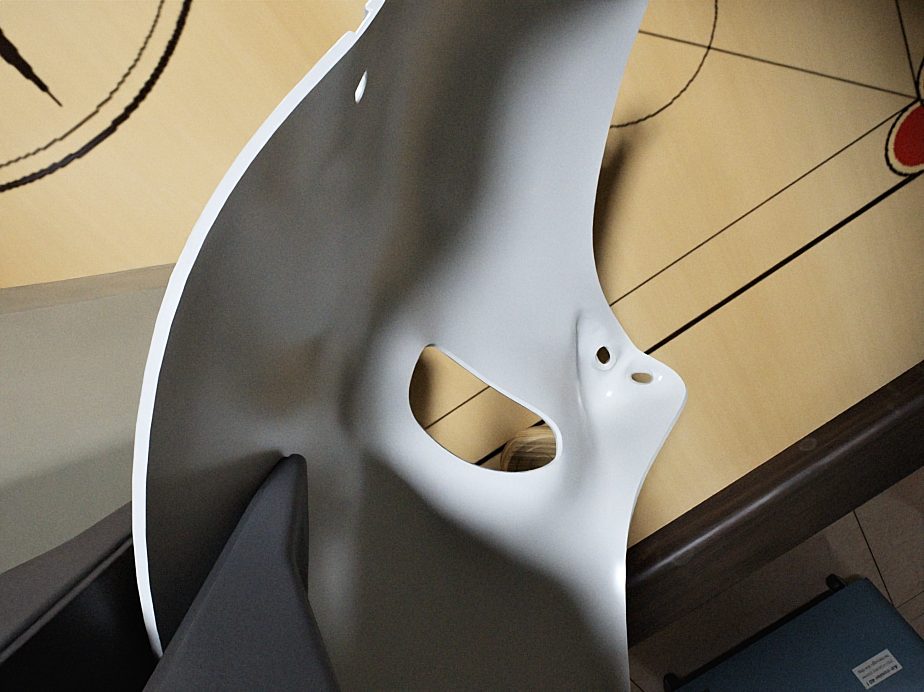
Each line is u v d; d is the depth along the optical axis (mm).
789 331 317
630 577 354
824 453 344
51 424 140
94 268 228
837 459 342
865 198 290
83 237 222
